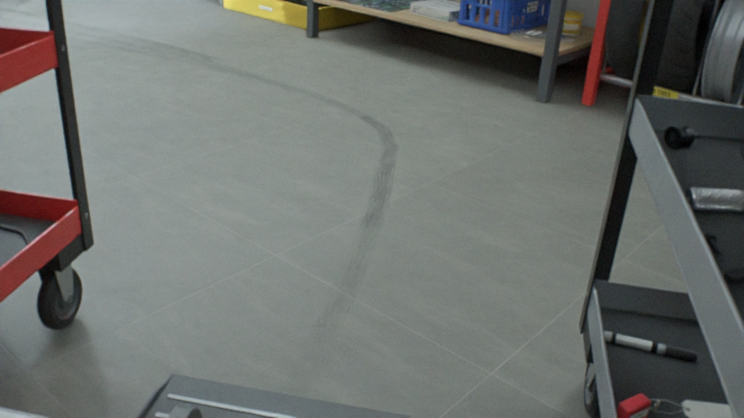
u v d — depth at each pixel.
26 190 1.918
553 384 1.322
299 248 1.719
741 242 0.749
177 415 0.265
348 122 2.515
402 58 3.318
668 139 0.993
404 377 1.320
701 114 1.032
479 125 2.558
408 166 2.195
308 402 1.184
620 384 1.024
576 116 2.706
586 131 2.563
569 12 3.065
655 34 1.002
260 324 1.441
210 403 1.166
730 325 0.544
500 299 1.567
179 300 1.500
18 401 1.206
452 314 1.507
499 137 2.460
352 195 1.994
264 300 1.517
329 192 2.003
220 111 2.550
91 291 1.512
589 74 2.786
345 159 2.218
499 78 3.108
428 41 3.640
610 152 2.391
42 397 1.219
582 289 1.620
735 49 2.393
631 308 1.193
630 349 1.099
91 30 3.513
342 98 2.749
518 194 2.056
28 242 1.278
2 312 1.428
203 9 4.059
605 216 1.118
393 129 2.475
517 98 2.866
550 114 2.710
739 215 0.807
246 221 1.827
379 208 1.931
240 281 1.578
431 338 1.429
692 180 0.890
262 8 3.897
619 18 2.547
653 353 1.092
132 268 1.601
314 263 1.662
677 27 2.412
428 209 1.941
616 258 1.754
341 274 1.625
